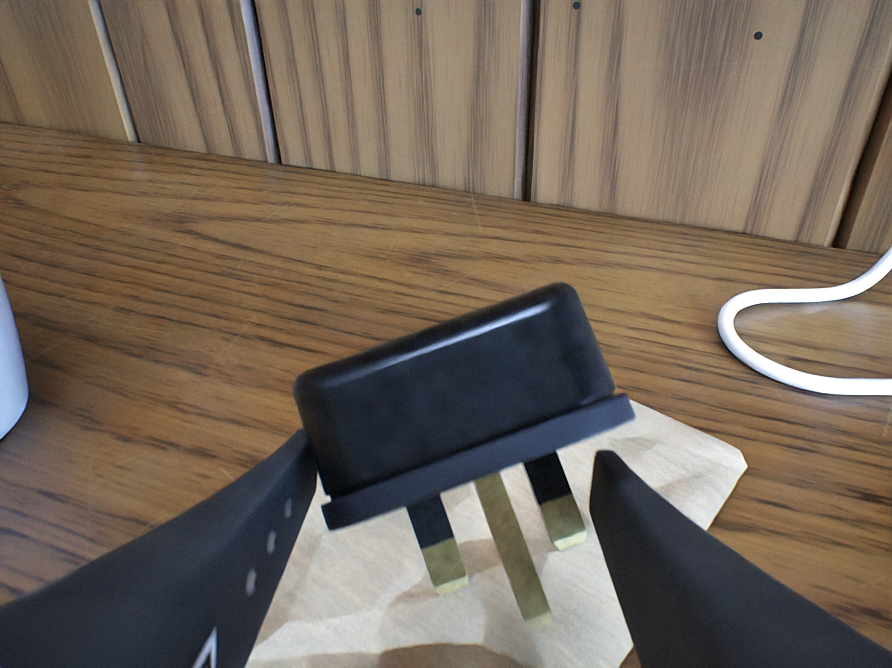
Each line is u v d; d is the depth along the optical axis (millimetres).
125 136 503
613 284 332
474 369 104
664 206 383
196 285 340
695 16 327
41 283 345
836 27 309
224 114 460
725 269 341
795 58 321
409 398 103
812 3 307
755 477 235
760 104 337
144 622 61
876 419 256
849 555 210
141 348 301
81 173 452
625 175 382
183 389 279
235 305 326
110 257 364
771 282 330
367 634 185
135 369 289
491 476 103
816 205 353
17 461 249
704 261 347
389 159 432
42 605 63
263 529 90
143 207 410
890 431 251
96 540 221
